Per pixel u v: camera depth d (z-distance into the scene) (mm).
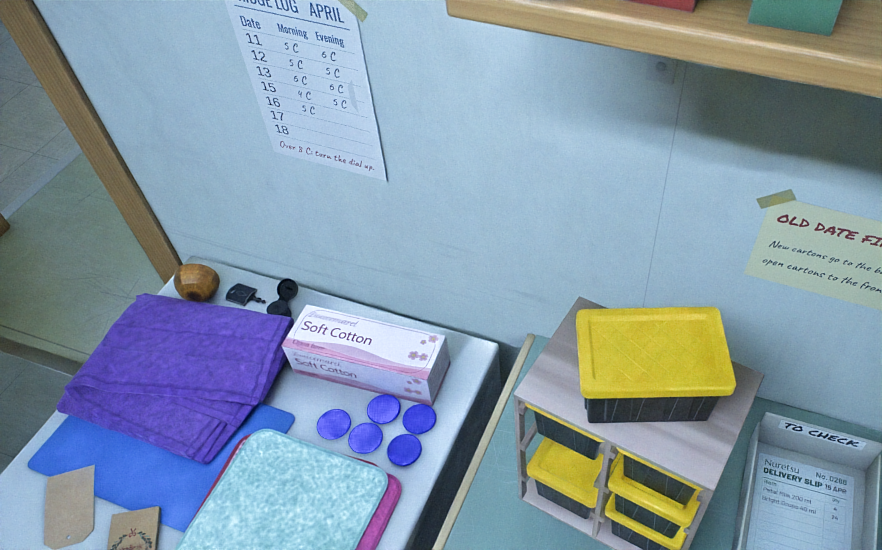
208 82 810
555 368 646
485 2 379
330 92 756
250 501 791
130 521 779
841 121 588
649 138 665
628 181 712
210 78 804
